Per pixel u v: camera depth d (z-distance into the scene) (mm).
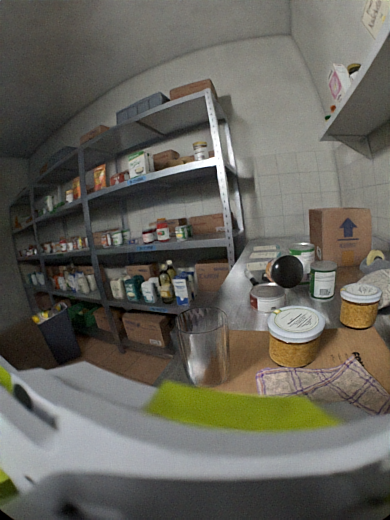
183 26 838
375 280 341
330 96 800
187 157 1166
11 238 2182
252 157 1299
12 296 2126
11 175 2081
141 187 1512
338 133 617
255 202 1369
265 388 184
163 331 1480
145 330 1505
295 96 1055
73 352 1467
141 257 1832
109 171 1760
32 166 2338
